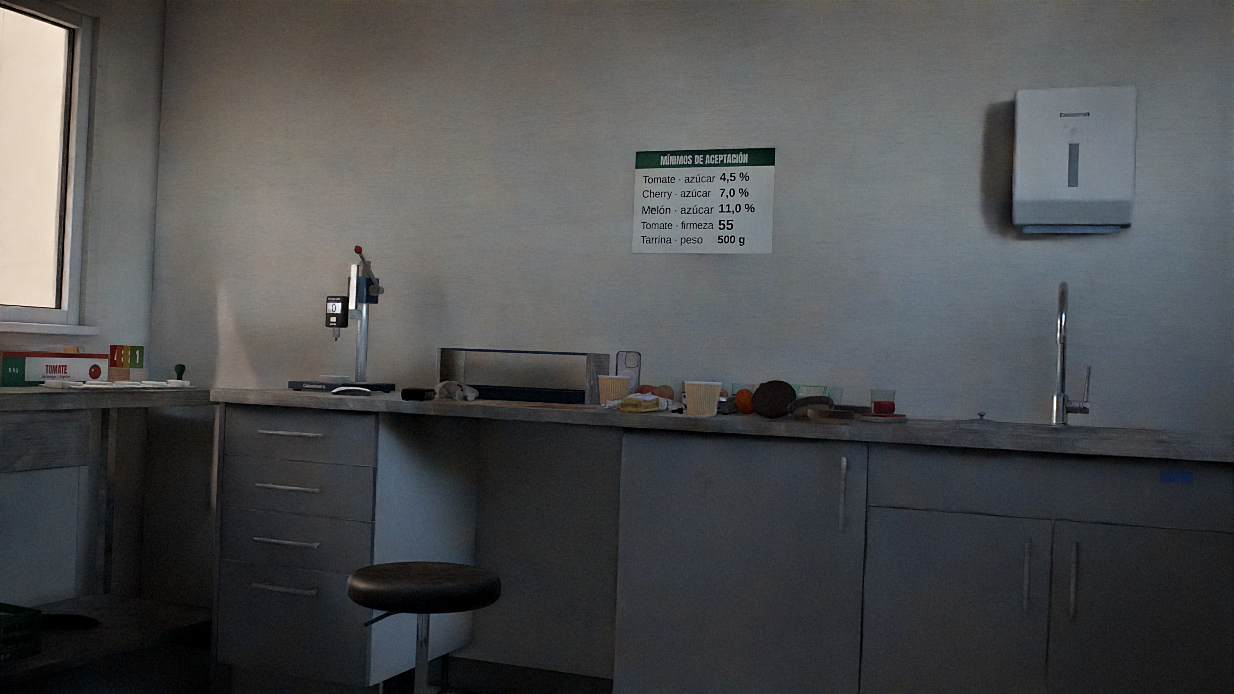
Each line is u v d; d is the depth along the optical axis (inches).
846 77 127.78
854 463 103.77
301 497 124.69
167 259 160.92
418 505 130.05
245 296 155.99
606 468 136.86
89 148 151.02
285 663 125.00
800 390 114.21
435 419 132.93
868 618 103.01
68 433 118.35
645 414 110.02
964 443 98.91
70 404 118.19
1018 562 98.61
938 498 101.10
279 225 154.27
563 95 139.91
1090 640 96.40
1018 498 98.73
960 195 123.17
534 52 141.42
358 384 135.81
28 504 143.14
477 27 144.30
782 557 105.90
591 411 111.97
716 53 133.17
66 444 118.15
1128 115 112.58
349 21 151.08
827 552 104.45
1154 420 115.90
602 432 137.14
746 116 131.74
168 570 159.70
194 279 159.15
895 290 125.39
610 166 137.53
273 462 126.09
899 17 125.84
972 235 122.64
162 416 160.62
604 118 137.94
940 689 100.65
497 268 142.55
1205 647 93.25
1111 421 117.35
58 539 147.64
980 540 99.76
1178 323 115.31
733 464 107.74
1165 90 116.17
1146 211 116.59
